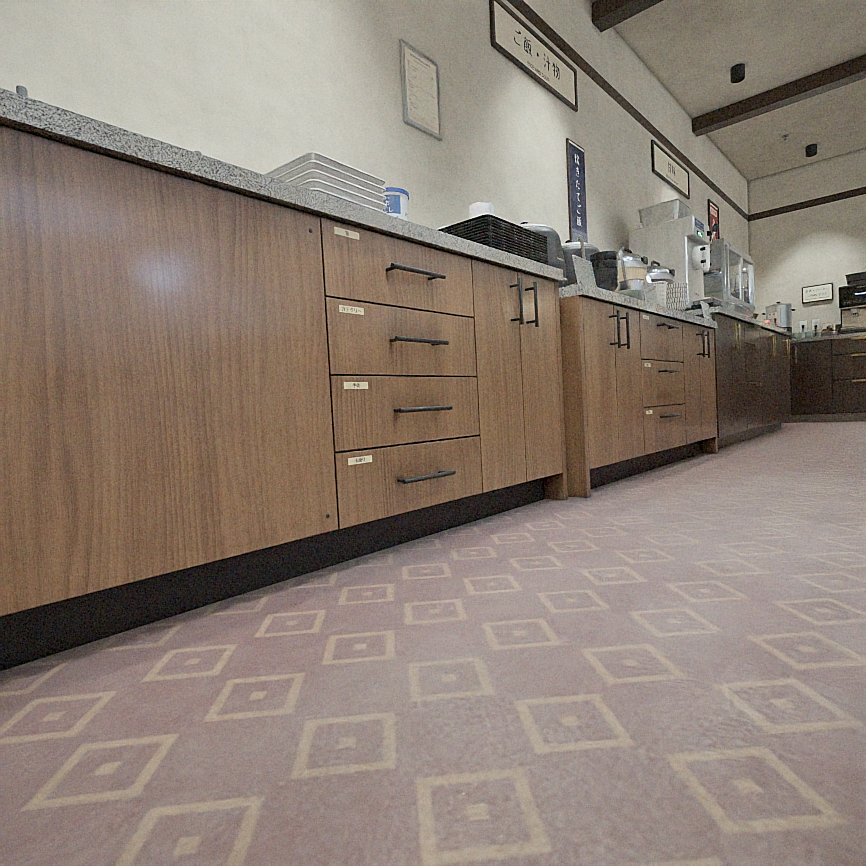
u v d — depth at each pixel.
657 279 3.293
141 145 0.955
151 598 1.049
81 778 0.603
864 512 1.660
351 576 1.270
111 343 0.931
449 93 2.549
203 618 1.056
